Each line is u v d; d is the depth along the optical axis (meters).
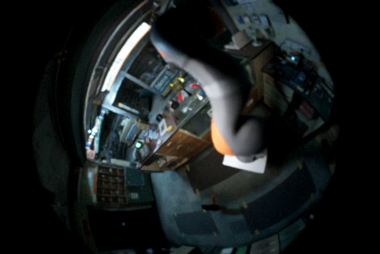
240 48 0.650
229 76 0.152
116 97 3.386
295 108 0.462
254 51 0.515
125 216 2.452
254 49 0.515
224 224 0.850
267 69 0.529
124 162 2.616
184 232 1.159
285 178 0.578
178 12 0.072
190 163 1.776
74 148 0.780
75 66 0.239
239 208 0.857
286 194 0.461
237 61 0.142
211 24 0.099
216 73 0.157
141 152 1.264
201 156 1.661
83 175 1.113
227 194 1.085
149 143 1.252
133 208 1.685
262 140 0.210
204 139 1.347
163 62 2.562
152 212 2.028
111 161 2.234
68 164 0.739
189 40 0.117
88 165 1.399
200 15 0.078
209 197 1.251
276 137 0.855
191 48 0.128
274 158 0.802
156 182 2.330
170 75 2.938
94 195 1.051
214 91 0.194
